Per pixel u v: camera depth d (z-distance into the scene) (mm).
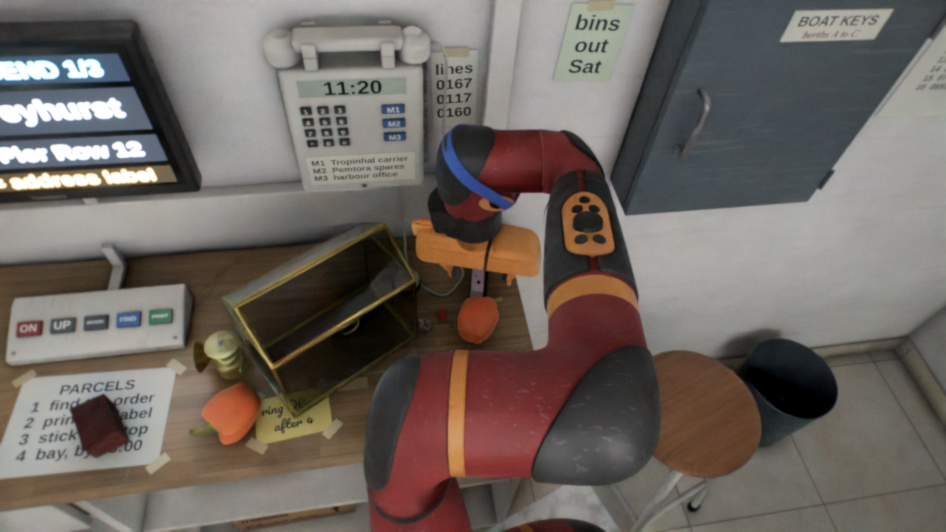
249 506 1297
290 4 846
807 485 1933
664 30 964
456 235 882
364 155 966
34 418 979
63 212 1042
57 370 1032
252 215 1123
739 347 2056
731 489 1905
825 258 1666
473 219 844
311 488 1329
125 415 994
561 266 595
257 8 842
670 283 1635
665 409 1381
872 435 2056
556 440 452
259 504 1301
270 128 1009
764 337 2023
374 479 500
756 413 1397
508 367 481
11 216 1030
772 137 1076
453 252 958
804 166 1157
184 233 1132
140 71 769
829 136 1099
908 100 1207
